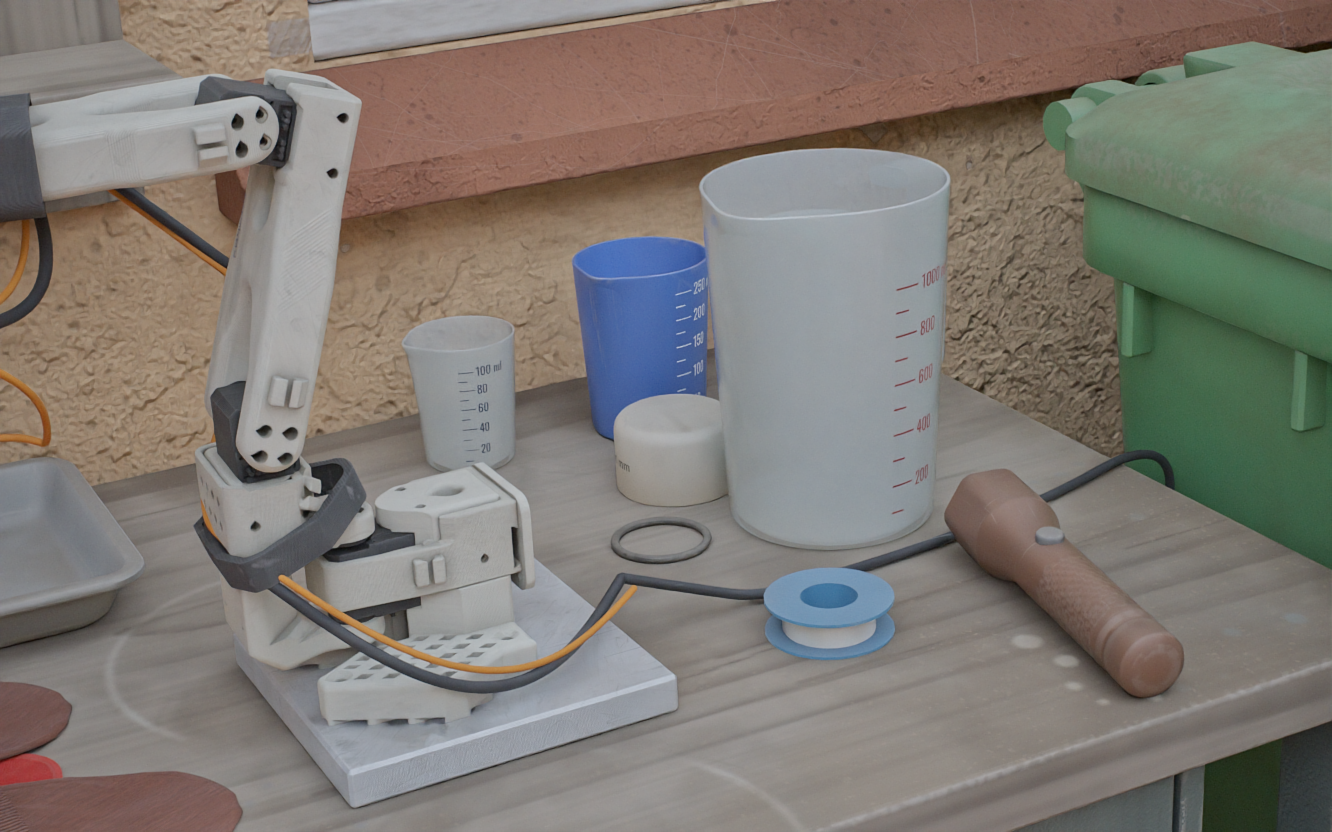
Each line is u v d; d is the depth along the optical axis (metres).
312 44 1.133
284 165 0.796
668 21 1.218
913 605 0.967
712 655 0.932
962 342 1.386
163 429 1.160
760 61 1.218
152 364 1.146
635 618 0.969
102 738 0.892
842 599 0.955
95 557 1.019
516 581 0.899
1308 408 1.018
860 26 1.253
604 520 1.070
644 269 1.187
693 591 0.956
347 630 0.832
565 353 1.257
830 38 1.241
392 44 1.153
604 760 0.855
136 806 0.837
